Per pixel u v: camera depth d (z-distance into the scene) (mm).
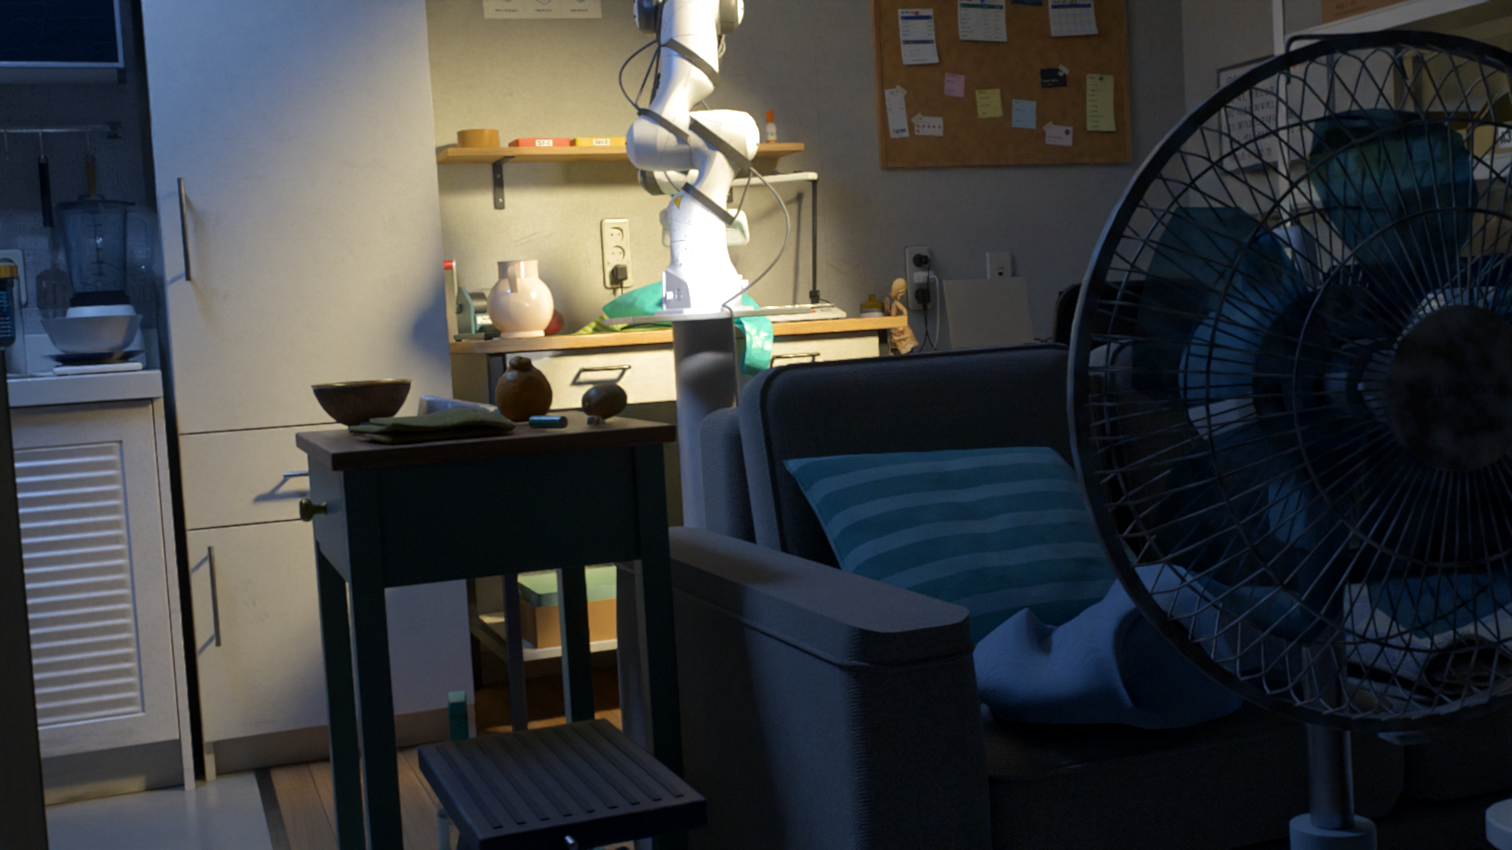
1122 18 4426
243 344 3093
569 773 1444
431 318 3225
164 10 3016
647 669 1743
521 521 1690
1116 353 2172
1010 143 4315
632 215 3942
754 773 1654
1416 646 1669
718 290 2889
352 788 2005
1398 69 878
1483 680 1681
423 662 3247
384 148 3177
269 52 3089
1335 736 1014
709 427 2141
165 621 3033
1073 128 4386
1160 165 881
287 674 3149
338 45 3136
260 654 3128
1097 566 1810
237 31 3066
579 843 1303
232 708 3113
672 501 4011
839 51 4130
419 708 3248
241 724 3121
